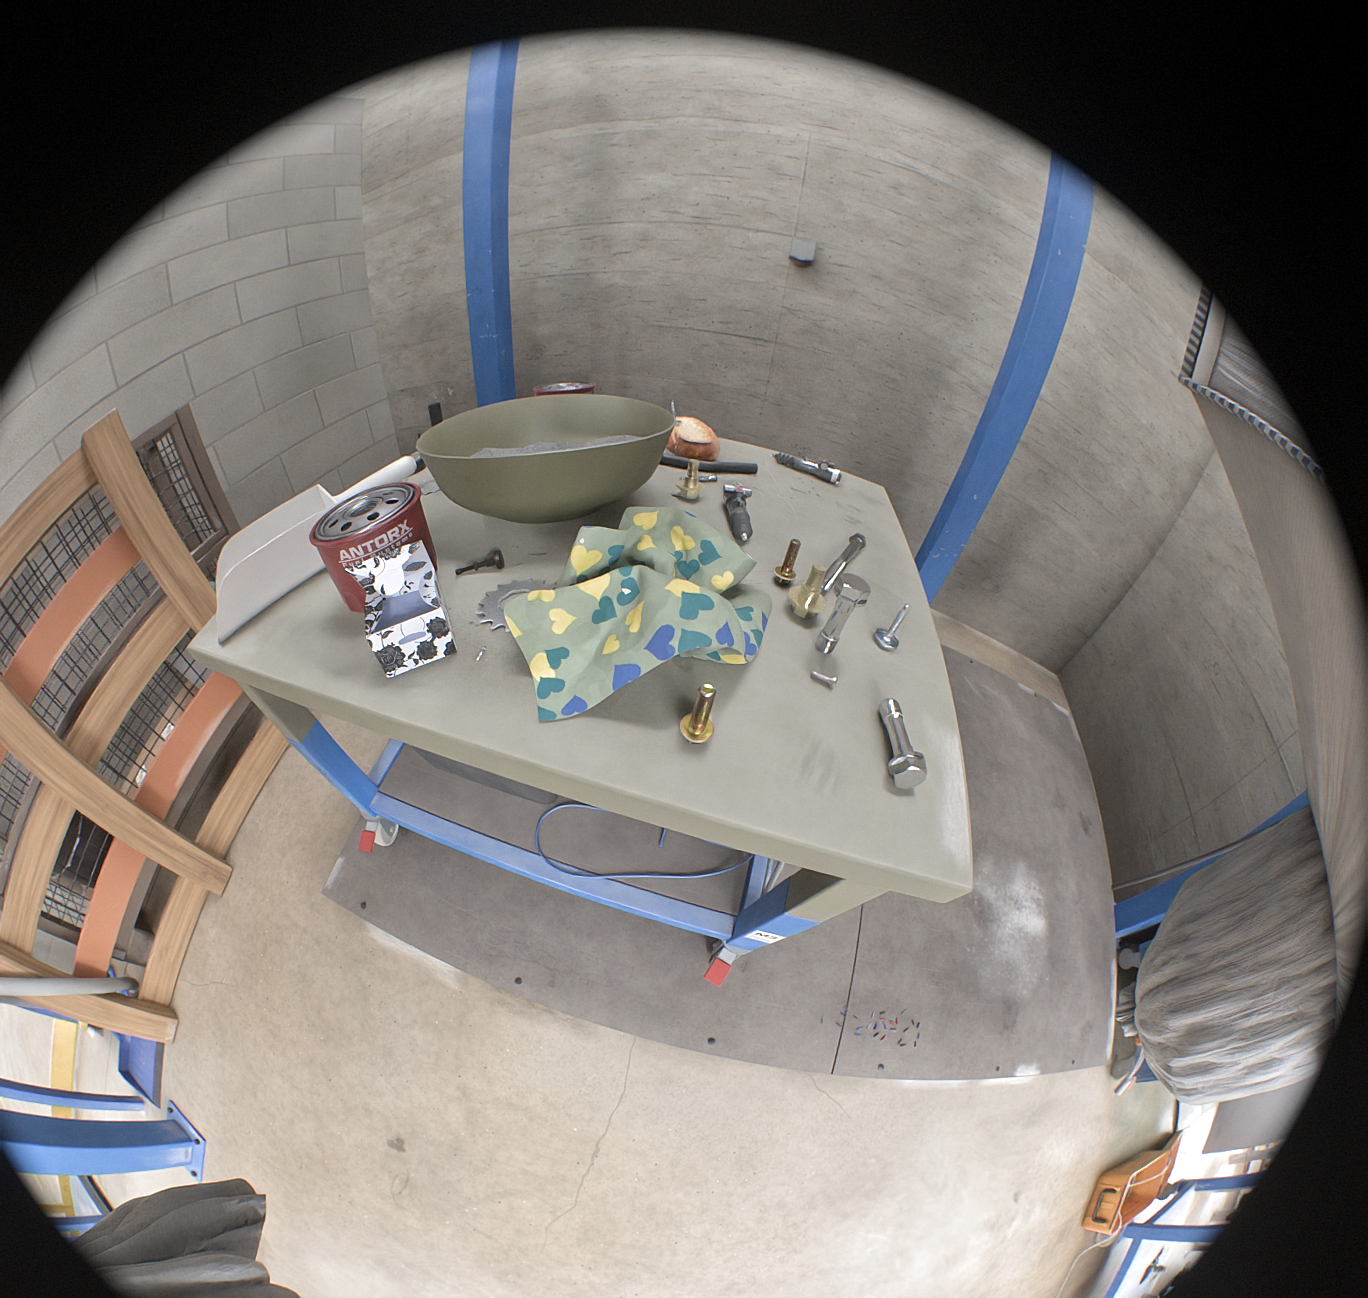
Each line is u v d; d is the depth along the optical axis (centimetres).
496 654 28.9
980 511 84.6
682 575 30.9
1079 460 66.1
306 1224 35.6
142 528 34.5
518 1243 45.4
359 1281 29.8
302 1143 48.3
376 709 26.0
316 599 32.5
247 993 63.7
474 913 74.0
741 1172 56.7
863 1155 56.7
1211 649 46.3
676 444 49.5
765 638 31.2
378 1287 30.3
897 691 29.6
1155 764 75.5
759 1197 53.3
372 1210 43.5
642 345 97.8
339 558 24.7
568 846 67.1
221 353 41.3
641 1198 53.6
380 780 70.8
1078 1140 44.1
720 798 24.1
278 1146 45.8
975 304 44.5
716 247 59.9
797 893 39.9
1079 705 123.0
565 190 43.1
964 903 78.3
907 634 33.6
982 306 43.7
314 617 31.1
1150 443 38.6
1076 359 37.5
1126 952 70.3
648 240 61.1
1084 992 63.3
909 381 79.9
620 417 41.1
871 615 34.3
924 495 111.8
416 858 78.4
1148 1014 21.9
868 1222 46.9
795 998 68.9
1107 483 64.3
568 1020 72.3
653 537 29.7
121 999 37.7
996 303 39.8
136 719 72.8
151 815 53.8
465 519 39.4
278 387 72.2
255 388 63.8
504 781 64.2
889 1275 36.3
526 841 67.1
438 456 27.7
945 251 33.1
